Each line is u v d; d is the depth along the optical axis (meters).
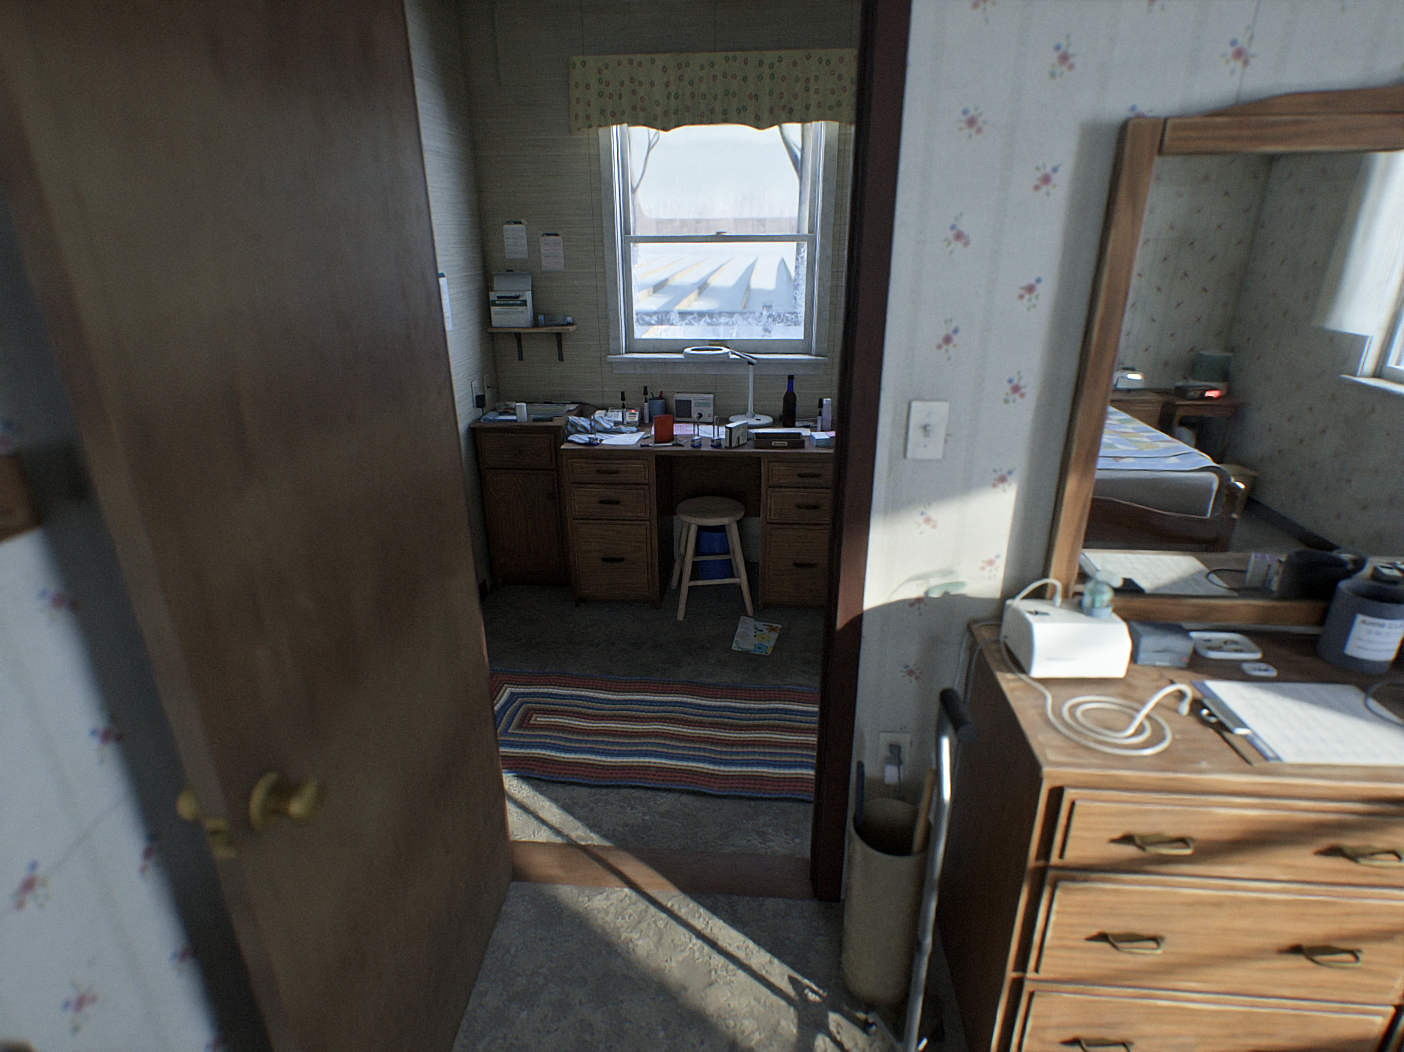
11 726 0.768
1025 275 1.325
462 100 3.072
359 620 1.134
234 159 0.843
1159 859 1.178
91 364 0.663
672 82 2.941
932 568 1.540
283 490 0.941
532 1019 1.601
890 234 1.305
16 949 0.778
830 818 1.776
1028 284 1.330
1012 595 1.547
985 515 1.490
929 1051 1.532
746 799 2.212
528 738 2.478
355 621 1.122
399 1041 1.286
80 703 0.845
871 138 1.255
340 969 1.090
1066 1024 1.324
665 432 3.104
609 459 3.050
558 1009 1.621
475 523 3.319
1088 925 1.239
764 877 1.933
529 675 2.821
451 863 1.515
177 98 0.757
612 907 1.864
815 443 3.027
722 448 3.019
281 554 0.938
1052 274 1.320
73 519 0.831
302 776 0.989
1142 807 1.146
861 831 1.622
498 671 2.848
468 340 3.193
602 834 2.089
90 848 0.862
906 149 1.269
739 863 1.977
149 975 0.951
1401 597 1.361
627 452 3.026
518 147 3.185
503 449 3.215
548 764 2.352
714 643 3.044
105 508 0.714
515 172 3.221
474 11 3.017
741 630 3.110
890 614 1.586
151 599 0.748
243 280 0.861
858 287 1.342
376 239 1.174
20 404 0.769
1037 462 1.443
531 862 1.985
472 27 3.038
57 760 0.819
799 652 2.974
